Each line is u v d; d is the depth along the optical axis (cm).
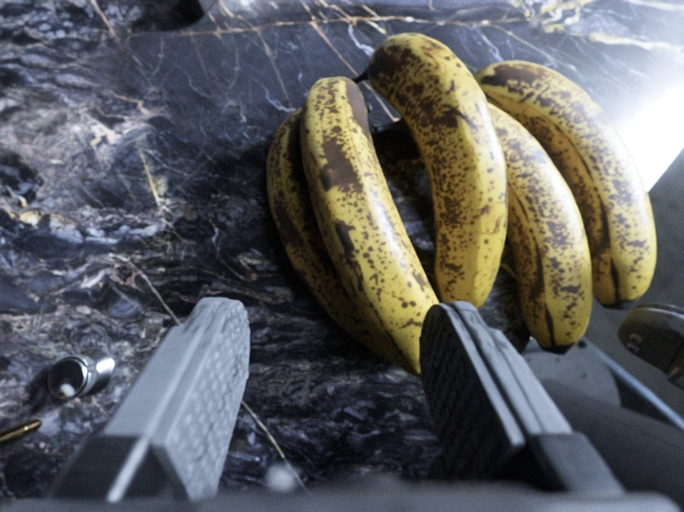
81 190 20.2
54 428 17.7
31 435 17.6
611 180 16.9
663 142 20.9
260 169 20.5
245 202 20.1
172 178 20.4
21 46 22.1
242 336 10.1
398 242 12.2
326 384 18.2
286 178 16.3
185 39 22.2
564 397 65.0
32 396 18.0
